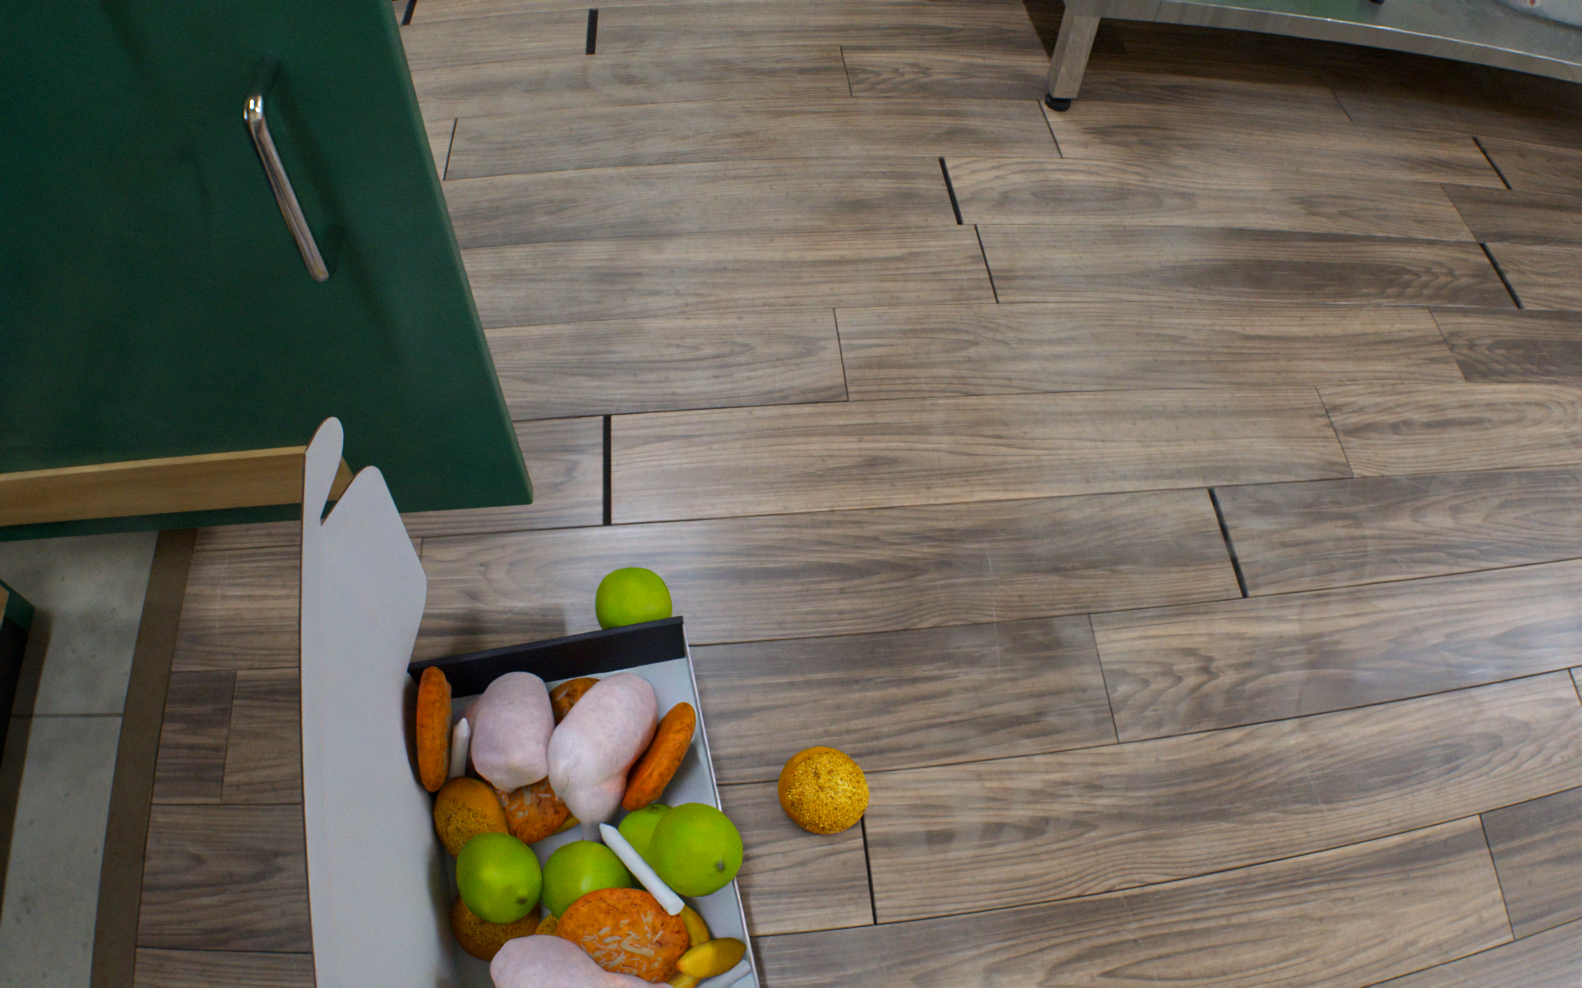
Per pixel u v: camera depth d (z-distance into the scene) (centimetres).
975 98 132.6
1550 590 97.3
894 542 96.0
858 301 111.3
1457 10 125.5
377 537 67.5
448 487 78.2
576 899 69.3
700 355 106.1
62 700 81.8
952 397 105.1
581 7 140.0
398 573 72.8
